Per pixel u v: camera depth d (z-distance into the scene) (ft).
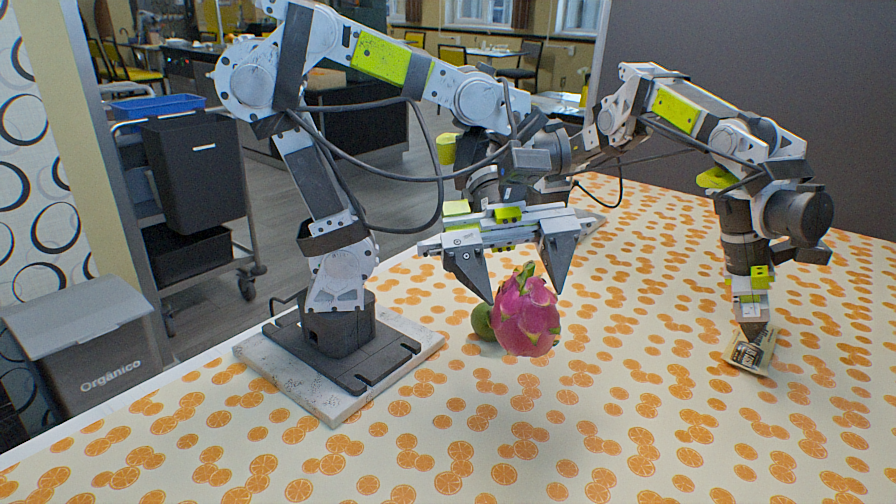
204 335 7.278
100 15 24.541
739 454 1.899
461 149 1.979
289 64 1.661
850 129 3.625
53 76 4.491
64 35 4.458
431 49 27.725
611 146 2.827
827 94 3.638
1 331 4.784
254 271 7.737
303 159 1.834
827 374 2.328
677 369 2.340
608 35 4.455
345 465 1.814
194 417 1.996
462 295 2.876
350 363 2.186
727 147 2.088
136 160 8.061
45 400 4.918
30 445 1.852
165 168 5.705
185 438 1.900
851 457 1.892
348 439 1.922
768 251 2.227
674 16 4.080
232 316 7.726
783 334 2.610
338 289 2.104
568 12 23.082
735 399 2.168
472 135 1.977
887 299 2.955
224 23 30.765
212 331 7.370
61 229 4.928
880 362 2.416
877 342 2.563
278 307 7.983
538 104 10.714
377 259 2.132
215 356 2.350
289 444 1.892
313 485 1.735
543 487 1.753
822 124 3.720
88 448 1.839
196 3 29.129
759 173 1.948
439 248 1.790
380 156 14.146
